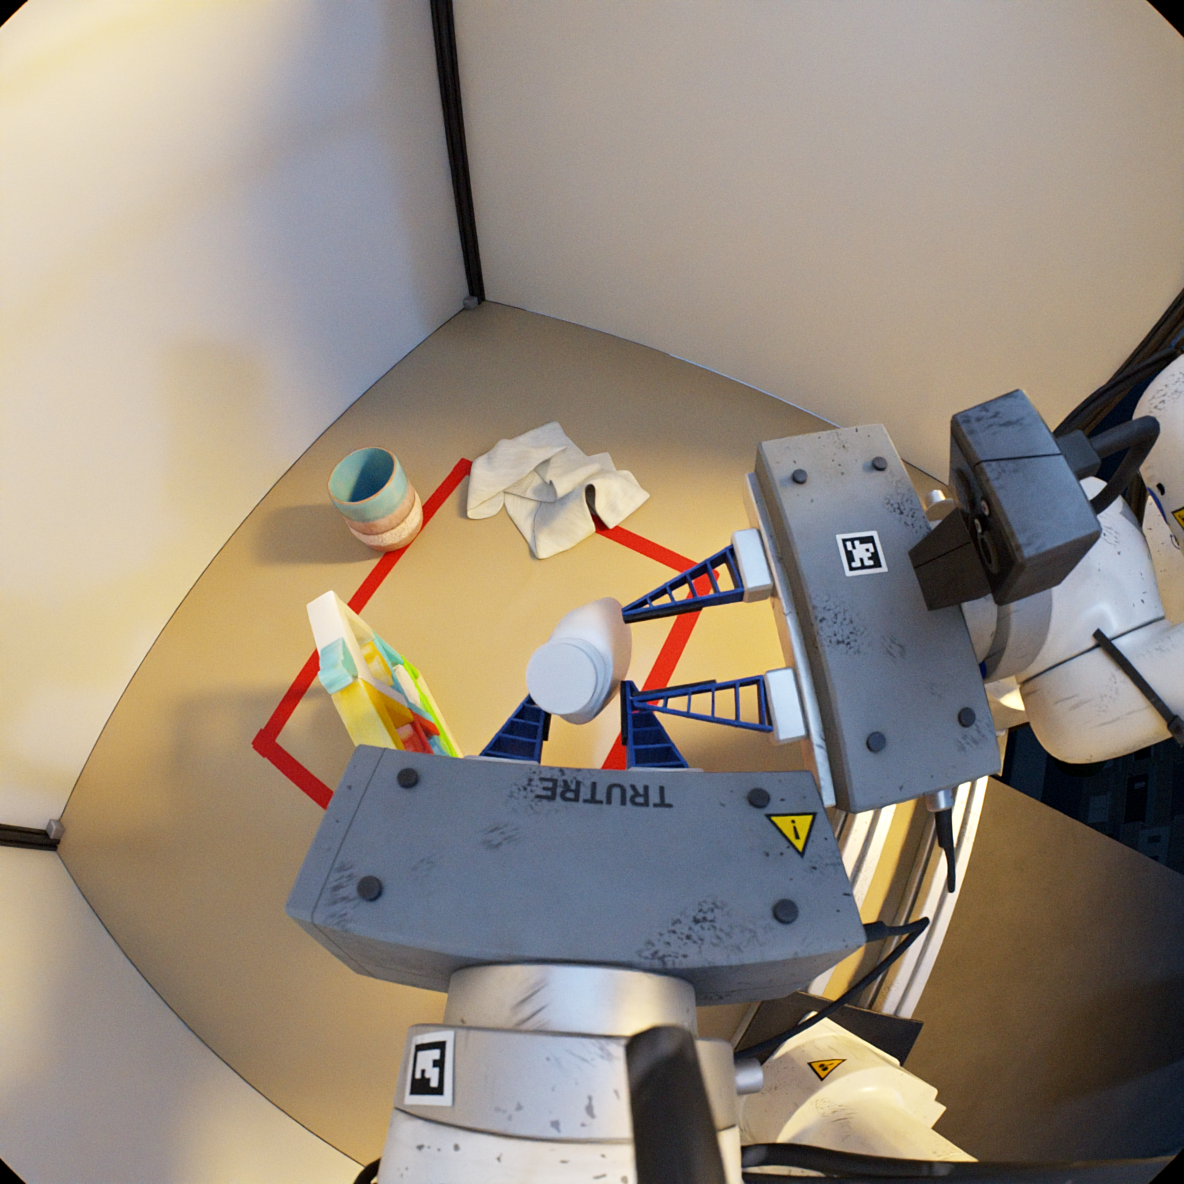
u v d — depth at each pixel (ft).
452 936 0.274
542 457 1.737
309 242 1.294
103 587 1.138
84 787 1.142
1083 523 0.218
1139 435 0.219
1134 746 0.311
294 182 1.079
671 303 1.903
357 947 0.290
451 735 1.340
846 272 1.389
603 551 1.646
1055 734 0.407
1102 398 0.414
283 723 1.340
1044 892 2.981
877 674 0.434
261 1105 0.718
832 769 0.457
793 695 0.510
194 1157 0.382
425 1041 0.211
